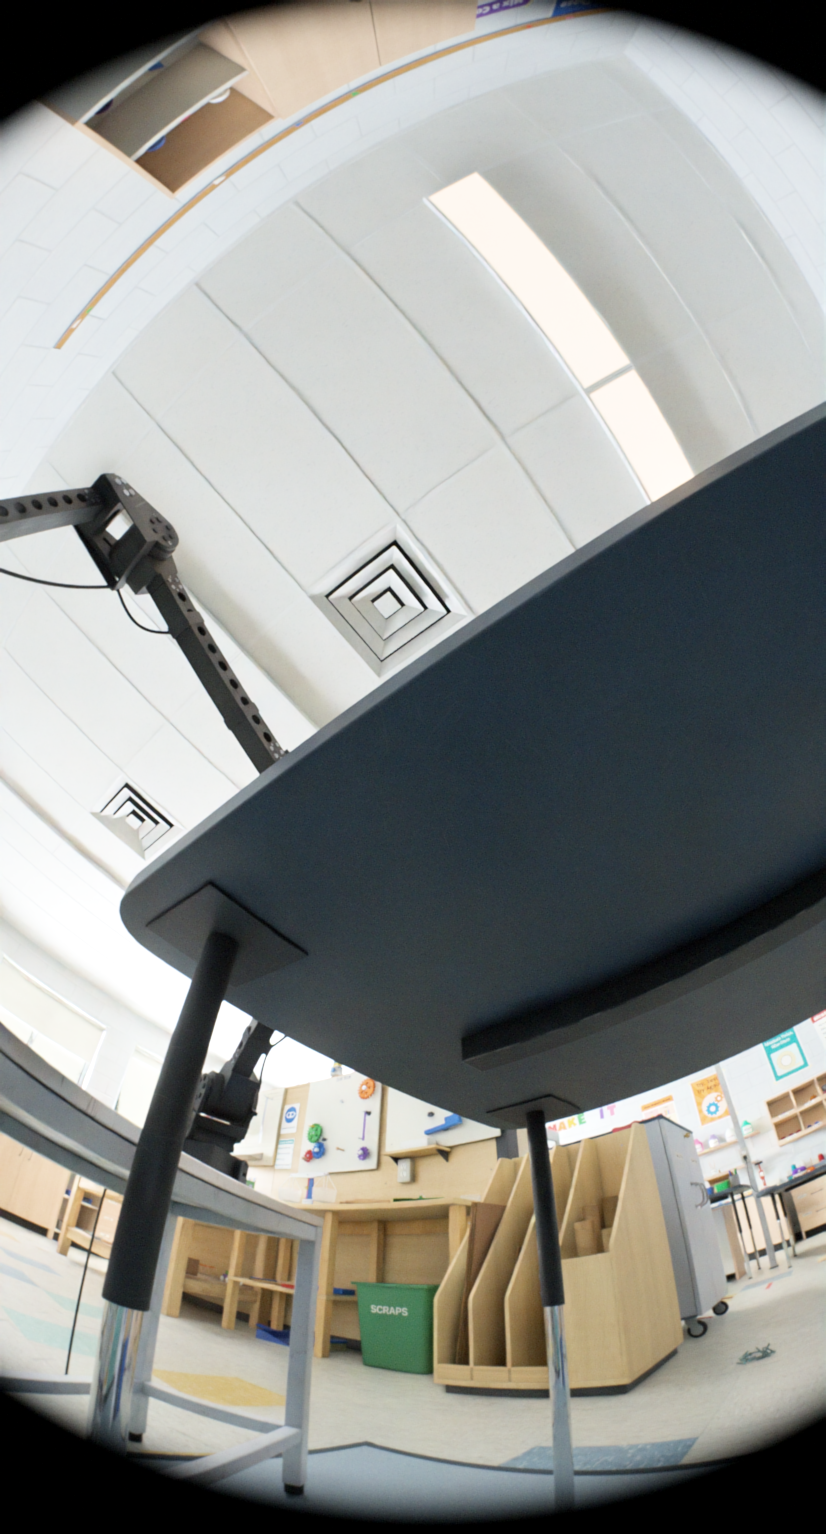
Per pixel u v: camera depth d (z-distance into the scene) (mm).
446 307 1682
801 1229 2528
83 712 2762
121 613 2432
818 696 276
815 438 191
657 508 231
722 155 1017
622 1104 5151
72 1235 1759
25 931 4157
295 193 1301
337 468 2093
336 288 1615
